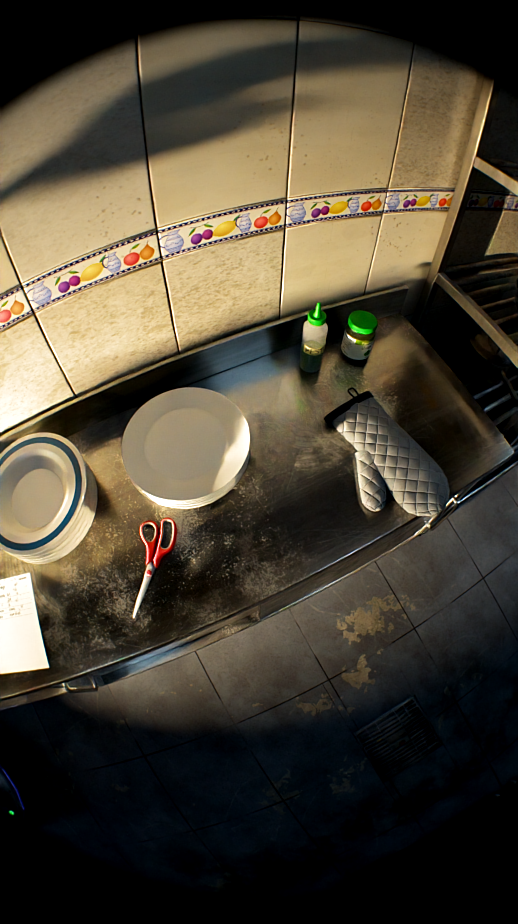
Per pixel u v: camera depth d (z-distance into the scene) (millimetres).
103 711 1330
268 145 553
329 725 1357
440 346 1443
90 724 1294
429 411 972
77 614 718
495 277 1048
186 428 870
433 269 1011
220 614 739
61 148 391
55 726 1263
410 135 613
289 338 1016
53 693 1185
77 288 632
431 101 532
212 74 385
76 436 906
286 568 786
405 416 961
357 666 1476
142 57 310
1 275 514
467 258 1078
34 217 467
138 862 956
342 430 913
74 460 758
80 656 678
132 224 582
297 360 1027
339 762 1276
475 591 1619
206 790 1197
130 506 832
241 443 849
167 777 1213
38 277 565
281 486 866
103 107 364
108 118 386
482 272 1179
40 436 781
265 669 1466
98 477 860
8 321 596
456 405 986
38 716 1272
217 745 1303
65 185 451
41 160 389
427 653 1496
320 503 852
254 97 452
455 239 905
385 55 411
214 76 390
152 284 716
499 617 1558
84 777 1161
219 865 994
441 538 1737
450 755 1263
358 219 795
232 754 1287
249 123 498
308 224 759
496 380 1334
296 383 993
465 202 789
